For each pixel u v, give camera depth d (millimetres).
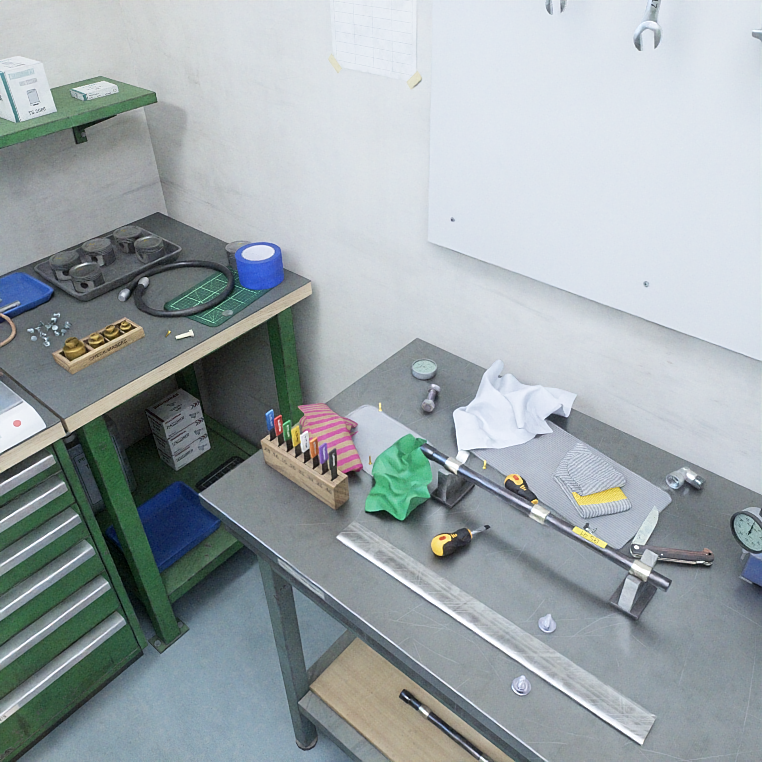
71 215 1883
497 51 1114
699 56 927
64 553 1529
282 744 1734
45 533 1436
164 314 1610
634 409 1316
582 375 1359
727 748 839
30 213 1797
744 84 908
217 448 2316
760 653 934
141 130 1941
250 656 1922
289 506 1158
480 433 1256
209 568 1965
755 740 846
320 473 1140
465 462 1145
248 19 1488
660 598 1004
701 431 1242
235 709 1806
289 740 1741
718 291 1066
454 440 1273
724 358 1145
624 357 1274
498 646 945
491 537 1097
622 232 1123
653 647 944
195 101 1750
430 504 1154
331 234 1652
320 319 1852
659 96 985
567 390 1403
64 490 1420
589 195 1130
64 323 1614
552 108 1100
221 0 1514
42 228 1836
